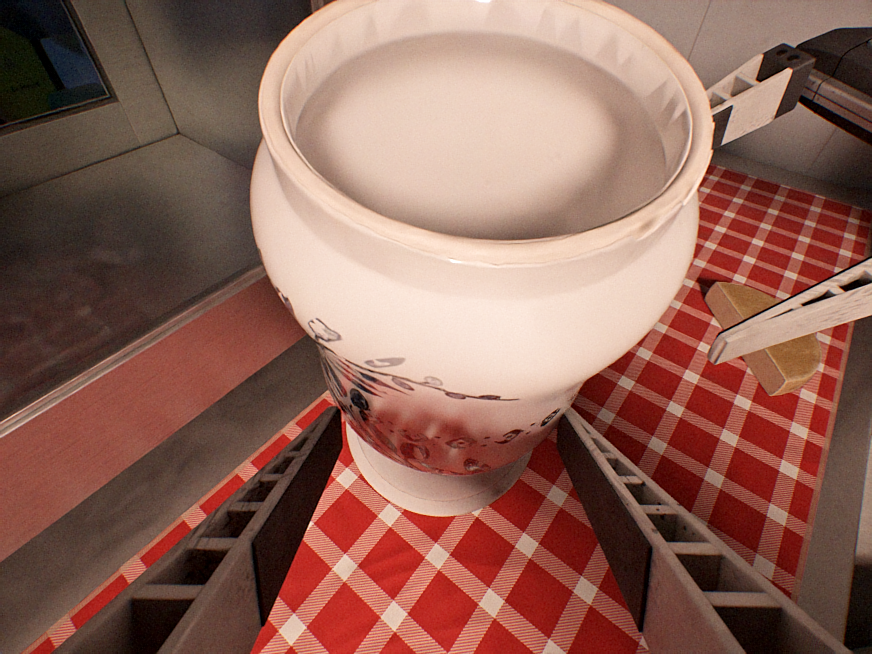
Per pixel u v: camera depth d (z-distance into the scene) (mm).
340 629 301
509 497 364
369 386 117
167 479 373
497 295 81
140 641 84
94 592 315
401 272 80
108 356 278
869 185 713
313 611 308
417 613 308
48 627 301
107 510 355
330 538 341
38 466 269
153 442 330
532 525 349
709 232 621
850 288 160
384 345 89
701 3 714
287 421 411
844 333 493
